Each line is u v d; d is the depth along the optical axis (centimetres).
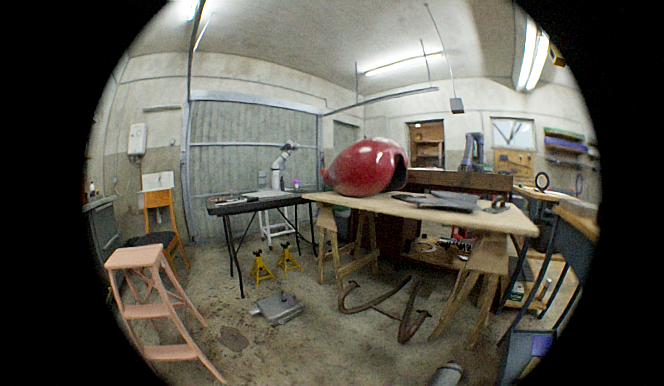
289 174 283.4
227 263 149.3
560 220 27.0
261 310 85.8
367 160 89.4
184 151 154.1
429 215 61.0
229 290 108.2
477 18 74.5
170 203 108.1
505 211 57.7
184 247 161.9
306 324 87.3
